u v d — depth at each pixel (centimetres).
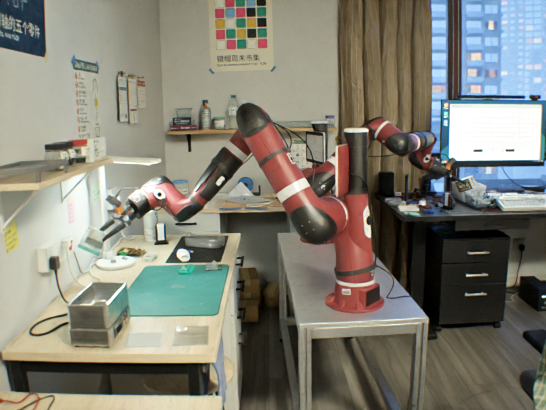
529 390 157.5
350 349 290.4
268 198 341.9
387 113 348.7
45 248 154.5
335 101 356.4
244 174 365.0
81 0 195.2
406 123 349.7
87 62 203.0
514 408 222.7
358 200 177.4
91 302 144.3
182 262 203.7
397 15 339.9
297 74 353.2
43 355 127.3
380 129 248.8
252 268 363.1
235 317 219.9
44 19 161.0
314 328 171.0
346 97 350.4
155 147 330.6
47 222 164.1
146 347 130.7
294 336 309.5
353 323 170.9
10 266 138.1
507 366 261.3
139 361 127.5
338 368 269.2
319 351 289.2
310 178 249.6
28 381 144.8
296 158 363.1
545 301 328.2
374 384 251.6
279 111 357.5
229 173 186.5
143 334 138.4
